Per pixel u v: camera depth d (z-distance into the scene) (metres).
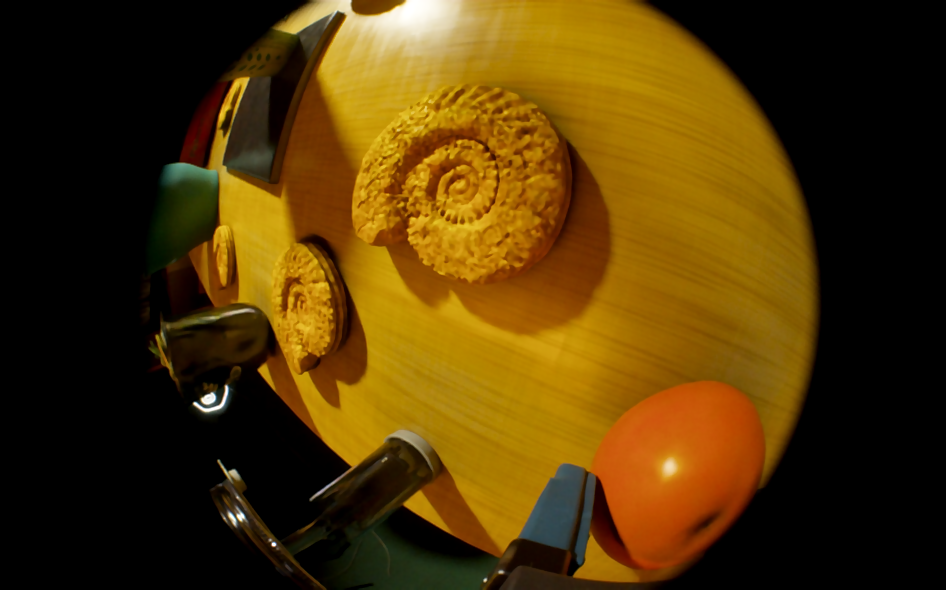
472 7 0.099
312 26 0.146
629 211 0.097
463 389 0.147
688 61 0.065
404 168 0.118
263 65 0.148
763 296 0.075
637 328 0.104
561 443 0.127
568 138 0.101
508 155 0.097
